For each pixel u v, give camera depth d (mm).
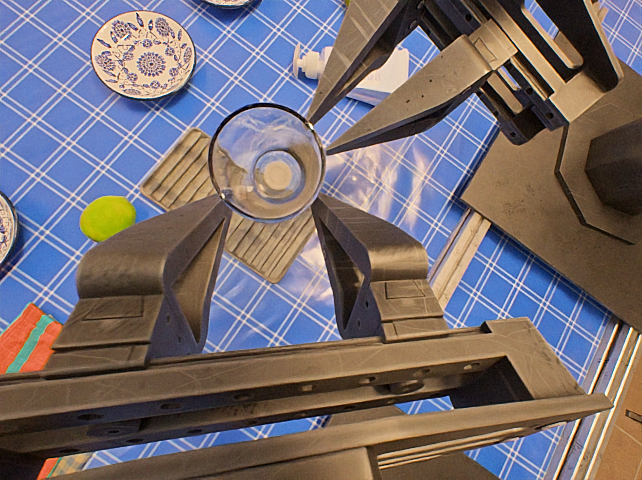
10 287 308
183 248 78
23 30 347
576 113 118
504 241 404
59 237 322
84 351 57
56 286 315
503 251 402
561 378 66
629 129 348
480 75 110
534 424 56
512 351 70
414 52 425
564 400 53
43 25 351
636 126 342
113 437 66
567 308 405
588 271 376
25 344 296
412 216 389
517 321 77
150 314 64
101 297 65
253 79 382
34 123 334
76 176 333
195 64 345
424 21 145
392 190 390
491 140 424
